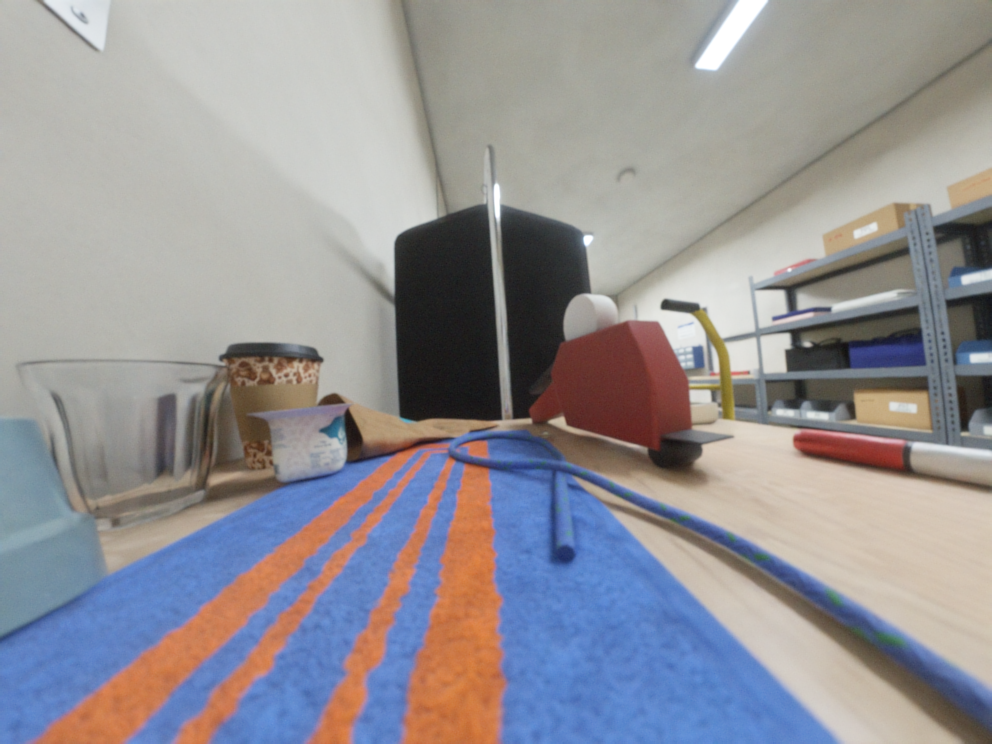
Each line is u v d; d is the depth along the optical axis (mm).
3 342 115
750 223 2379
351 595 66
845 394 1775
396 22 872
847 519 87
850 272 1699
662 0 977
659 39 1112
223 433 234
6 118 114
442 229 652
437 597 65
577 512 105
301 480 162
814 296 1927
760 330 2012
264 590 68
